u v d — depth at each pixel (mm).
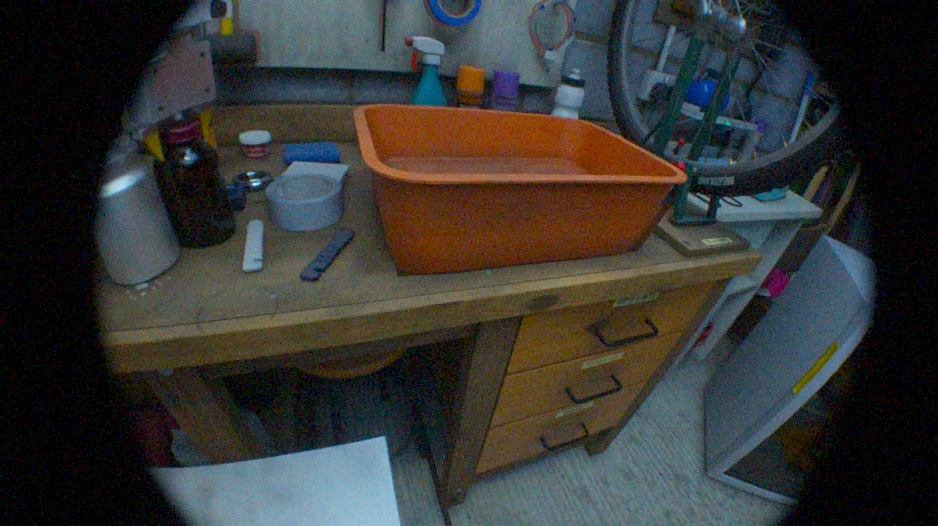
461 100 781
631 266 546
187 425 418
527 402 712
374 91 787
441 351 998
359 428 1151
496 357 571
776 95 1178
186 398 390
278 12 593
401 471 1059
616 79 809
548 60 845
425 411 1243
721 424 1207
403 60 734
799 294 1032
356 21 655
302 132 763
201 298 356
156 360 315
